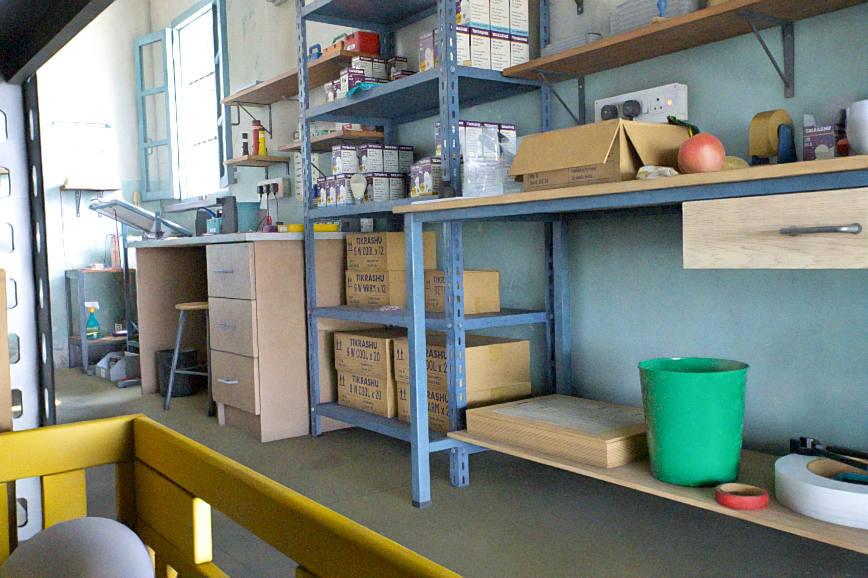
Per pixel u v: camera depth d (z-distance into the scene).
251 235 2.939
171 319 4.209
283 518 0.285
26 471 0.408
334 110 3.010
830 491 1.473
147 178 5.402
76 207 5.261
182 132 5.230
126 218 4.859
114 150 5.393
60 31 0.464
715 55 2.084
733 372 1.671
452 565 1.789
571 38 2.279
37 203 0.591
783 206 1.310
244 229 3.759
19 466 0.406
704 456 1.688
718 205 1.404
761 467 1.839
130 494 0.436
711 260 1.421
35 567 0.337
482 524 2.047
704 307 2.147
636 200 1.552
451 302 2.341
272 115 4.127
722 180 1.377
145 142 5.390
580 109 2.452
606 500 2.211
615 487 2.326
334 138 3.248
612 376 2.412
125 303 4.994
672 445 1.710
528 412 2.194
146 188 5.397
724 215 1.396
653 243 2.267
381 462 2.671
